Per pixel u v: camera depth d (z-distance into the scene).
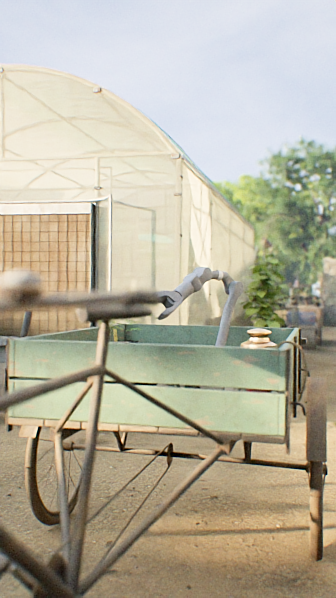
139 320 4.521
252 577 2.075
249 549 2.286
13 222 4.731
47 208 4.640
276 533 2.446
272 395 1.687
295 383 2.179
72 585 1.329
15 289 0.793
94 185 4.592
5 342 4.733
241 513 2.646
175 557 2.212
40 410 1.877
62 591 1.255
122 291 0.858
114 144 4.543
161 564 2.154
